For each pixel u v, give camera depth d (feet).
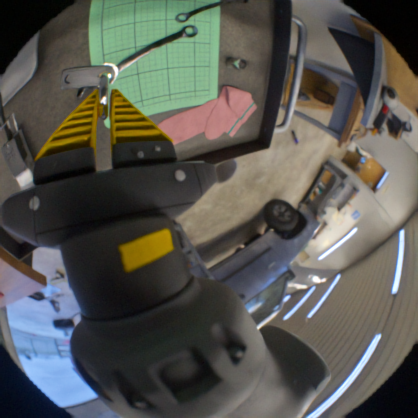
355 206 11.679
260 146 1.301
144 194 0.212
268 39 0.576
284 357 0.189
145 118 0.271
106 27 0.199
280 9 0.279
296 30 0.783
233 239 12.185
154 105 0.702
